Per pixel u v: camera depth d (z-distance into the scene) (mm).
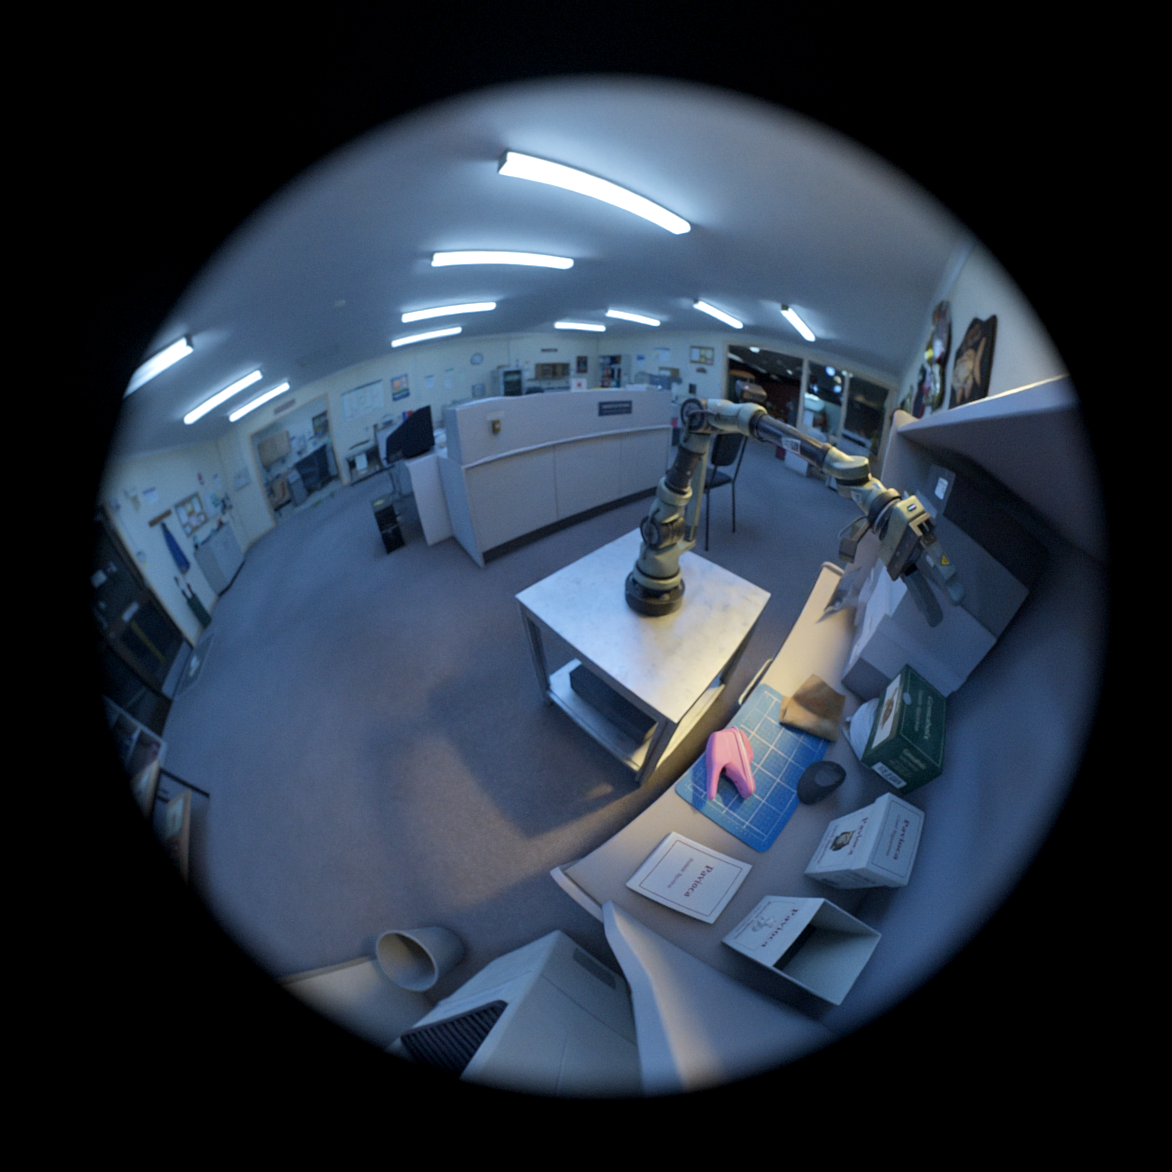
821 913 114
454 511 2034
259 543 2853
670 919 212
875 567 676
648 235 1018
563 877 270
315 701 1033
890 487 559
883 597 424
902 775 208
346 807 660
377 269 731
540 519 2167
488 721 1161
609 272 1880
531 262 1382
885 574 472
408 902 422
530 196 491
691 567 987
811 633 653
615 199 533
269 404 2039
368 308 1298
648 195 511
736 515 2715
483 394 5644
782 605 1733
